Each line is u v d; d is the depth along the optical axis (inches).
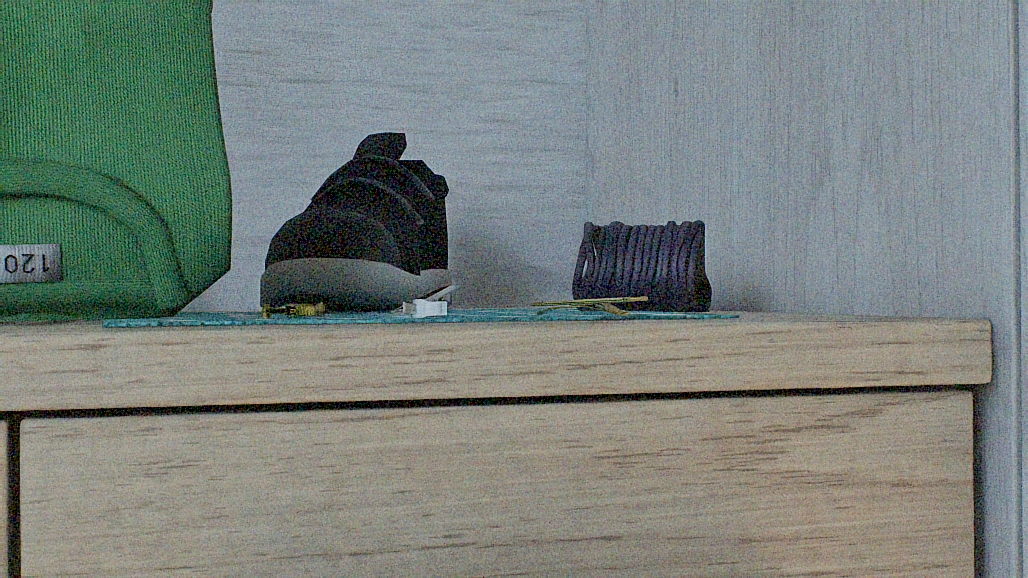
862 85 22.82
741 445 18.12
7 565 15.78
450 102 36.73
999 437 19.23
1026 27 18.64
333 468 16.71
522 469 17.33
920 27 21.11
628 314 19.31
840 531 18.49
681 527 17.89
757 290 26.76
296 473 16.59
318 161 35.80
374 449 16.84
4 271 19.09
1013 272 18.94
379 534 16.86
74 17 19.53
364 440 16.81
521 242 37.23
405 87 36.41
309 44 35.75
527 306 37.27
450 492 17.09
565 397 31.77
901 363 18.56
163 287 20.23
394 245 26.10
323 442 16.68
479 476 17.19
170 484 16.21
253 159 35.37
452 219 36.73
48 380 15.70
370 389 16.67
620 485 17.68
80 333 15.82
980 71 19.61
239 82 35.28
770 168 26.17
